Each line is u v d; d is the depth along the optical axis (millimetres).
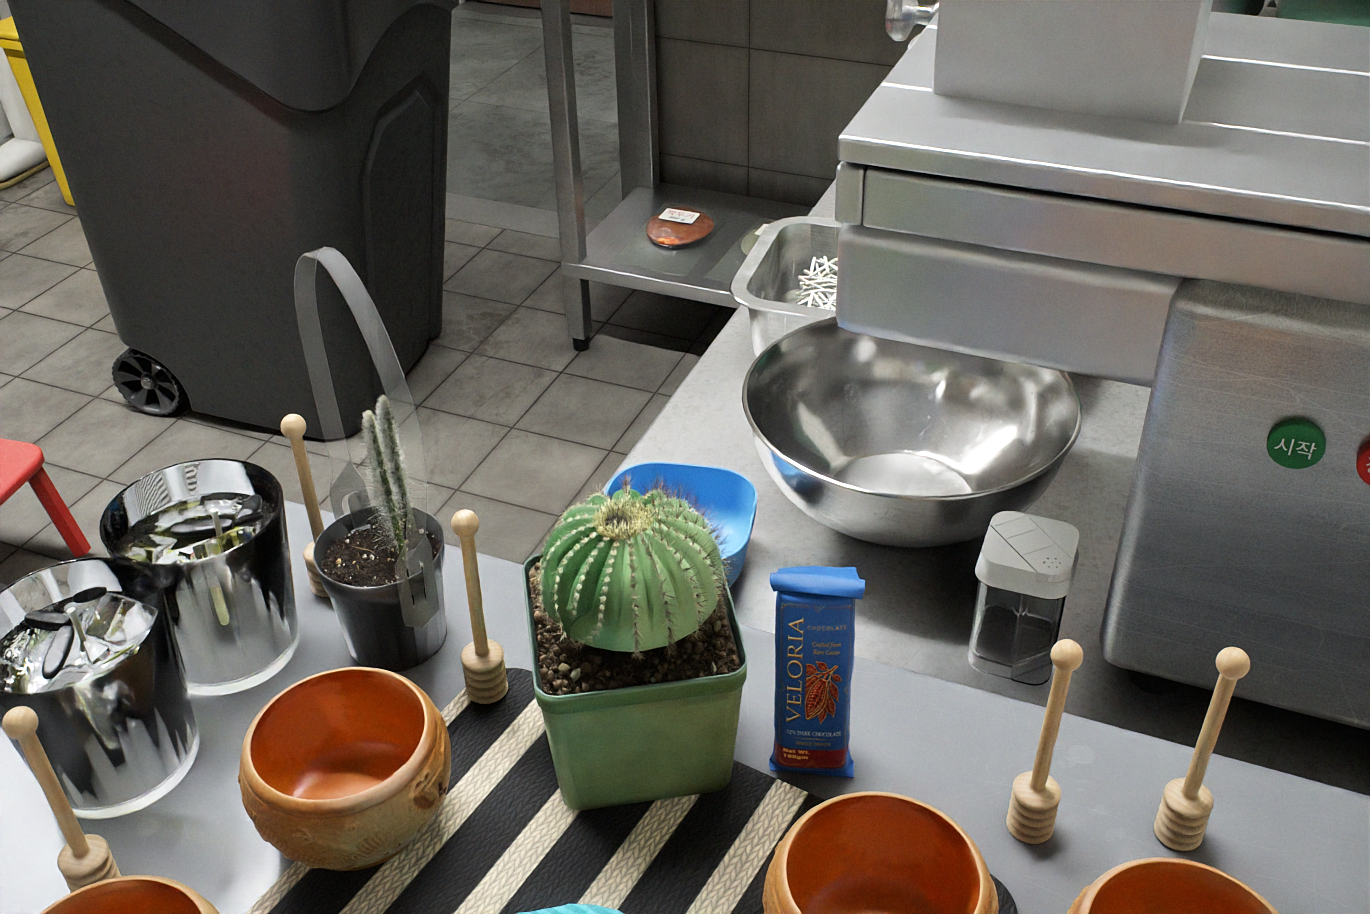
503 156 3475
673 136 2833
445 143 2530
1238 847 585
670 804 604
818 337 974
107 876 568
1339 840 586
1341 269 613
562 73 2363
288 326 2311
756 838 589
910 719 647
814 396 982
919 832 548
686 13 2667
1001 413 962
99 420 2548
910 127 679
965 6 682
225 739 646
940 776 619
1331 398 633
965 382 981
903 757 629
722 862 579
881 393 996
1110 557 890
